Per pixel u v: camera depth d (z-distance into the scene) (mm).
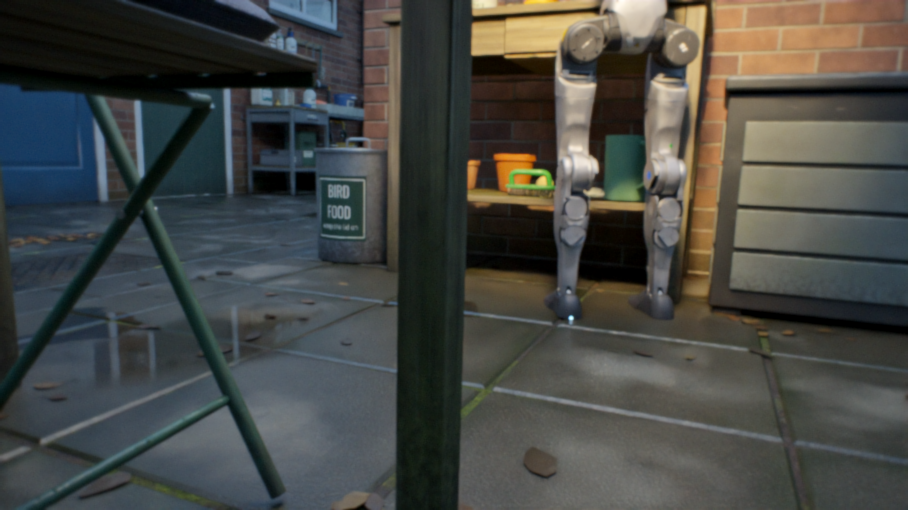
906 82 1335
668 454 809
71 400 931
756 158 1487
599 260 2302
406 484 611
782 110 1455
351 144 6531
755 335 1392
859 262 1434
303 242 2677
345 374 1074
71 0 304
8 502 658
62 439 804
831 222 1443
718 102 2064
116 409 905
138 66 515
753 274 1527
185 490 698
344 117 6280
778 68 1980
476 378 1072
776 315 1591
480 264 2265
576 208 1477
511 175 1905
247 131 5733
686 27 1437
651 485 730
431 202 555
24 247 2345
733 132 1504
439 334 571
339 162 2128
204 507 661
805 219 1464
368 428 864
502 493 704
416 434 598
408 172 560
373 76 2566
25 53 465
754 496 710
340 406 937
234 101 5655
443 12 524
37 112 4036
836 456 814
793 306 1507
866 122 1390
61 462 746
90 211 3770
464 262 599
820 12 1912
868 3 1858
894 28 1842
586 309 1597
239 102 5714
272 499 679
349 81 7348
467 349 1234
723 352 1261
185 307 660
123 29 358
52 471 724
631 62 1819
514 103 2345
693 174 2016
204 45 406
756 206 1507
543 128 2314
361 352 1198
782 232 1487
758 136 1478
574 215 1479
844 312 1464
